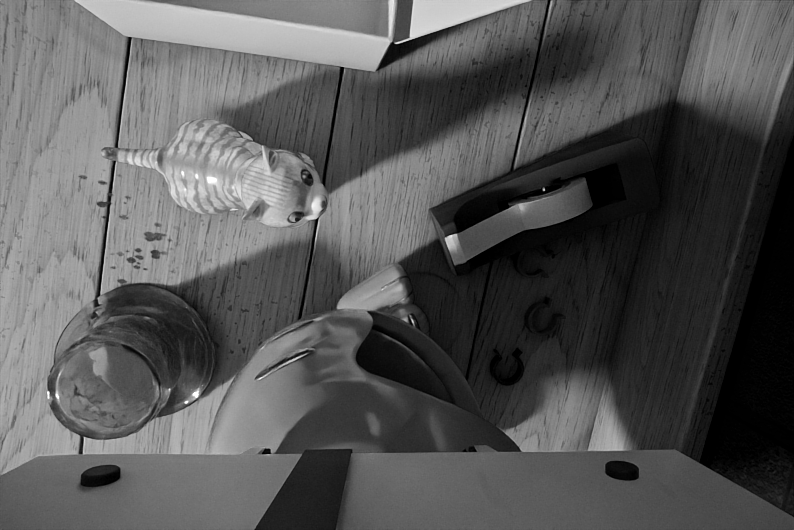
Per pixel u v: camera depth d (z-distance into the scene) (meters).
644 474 0.098
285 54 0.342
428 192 0.388
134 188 0.353
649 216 0.417
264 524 0.063
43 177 0.342
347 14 0.355
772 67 0.322
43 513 0.079
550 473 0.098
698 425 0.343
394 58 0.368
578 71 0.393
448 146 0.385
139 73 0.342
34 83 0.332
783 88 0.314
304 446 0.167
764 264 0.338
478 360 0.417
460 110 0.382
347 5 0.354
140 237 0.358
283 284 0.381
